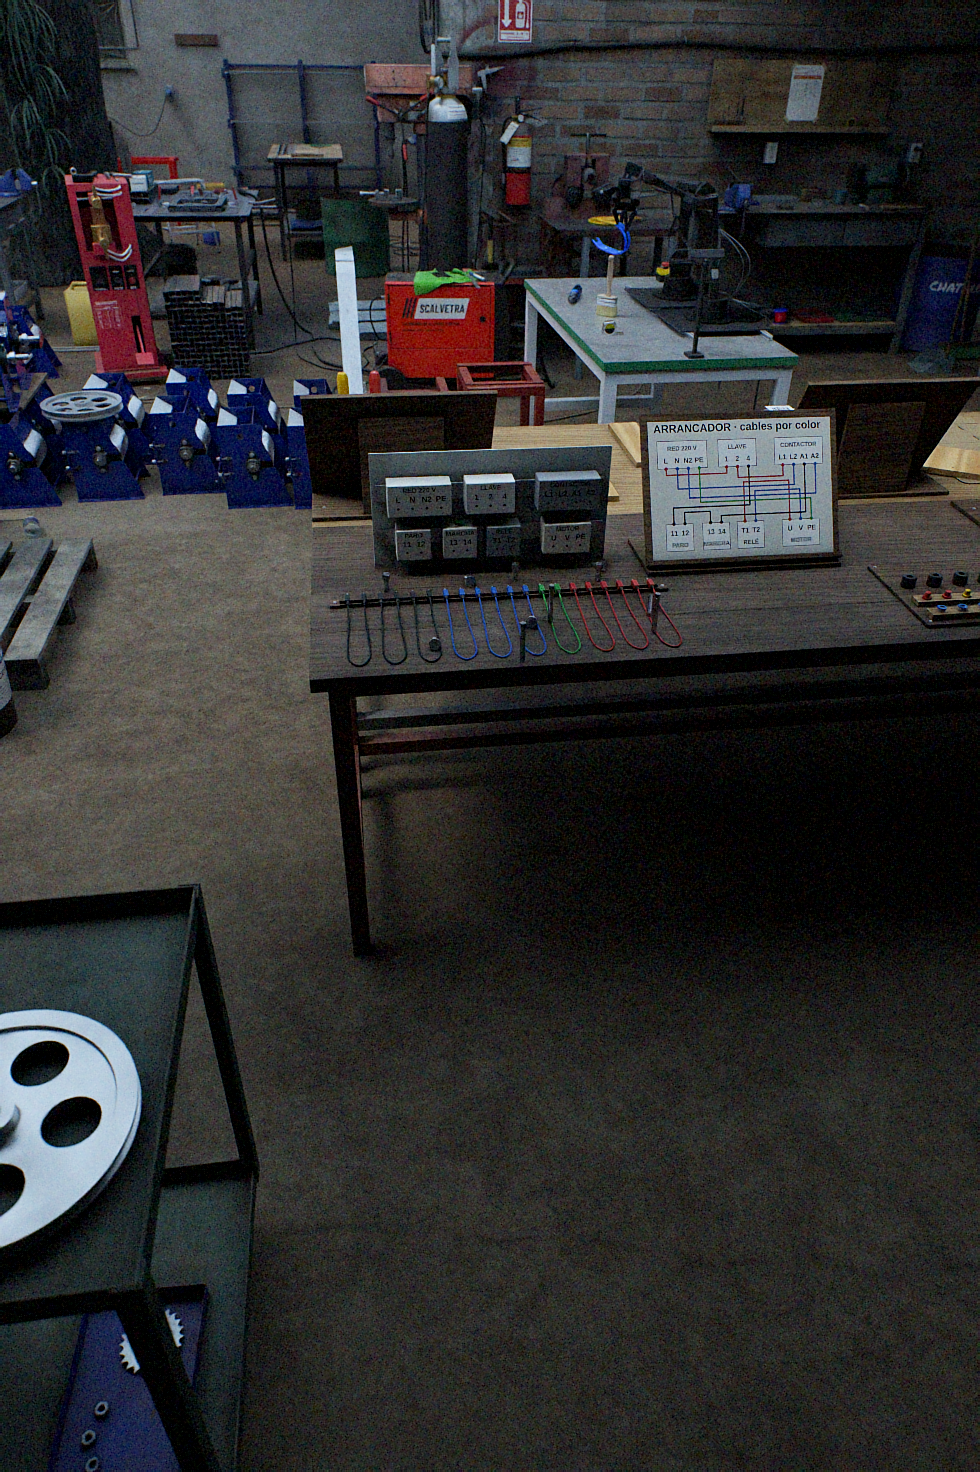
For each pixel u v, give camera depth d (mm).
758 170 6643
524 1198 1853
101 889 2499
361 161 11357
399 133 11256
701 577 2224
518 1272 1742
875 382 2441
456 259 5767
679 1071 2085
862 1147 1949
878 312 6857
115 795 2805
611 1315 1686
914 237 6462
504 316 5611
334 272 8762
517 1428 1547
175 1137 1944
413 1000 2228
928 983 2291
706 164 6577
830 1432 1549
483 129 6286
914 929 2429
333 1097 2022
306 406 2289
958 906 2496
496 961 2325
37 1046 1173
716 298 4011
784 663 2032
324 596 2122
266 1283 1720
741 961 2336
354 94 10987
